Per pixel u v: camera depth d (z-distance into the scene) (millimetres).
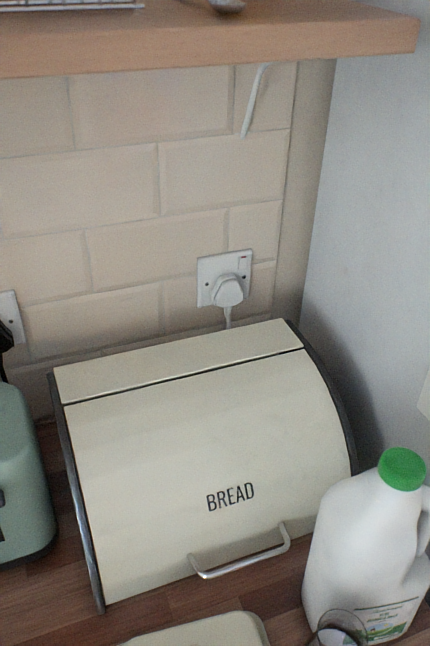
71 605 656
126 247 758
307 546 724
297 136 766
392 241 656
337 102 704
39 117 624
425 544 580
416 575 570
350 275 755
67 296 769
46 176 664
